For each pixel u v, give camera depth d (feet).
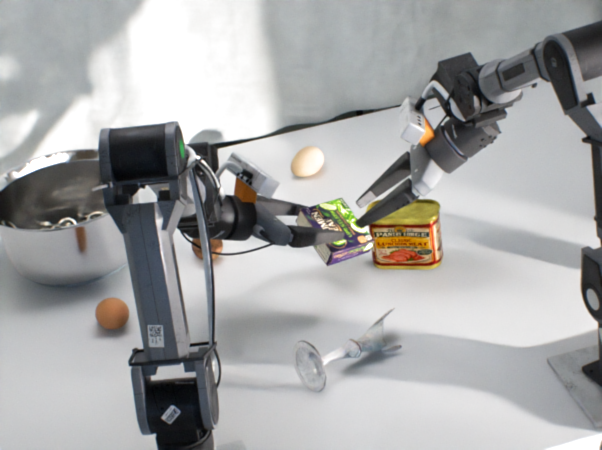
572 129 8.038
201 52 8.162
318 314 6.814
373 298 6.870
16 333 6.995
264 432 6.120
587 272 5.840
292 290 7.015
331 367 6.450
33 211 7.616
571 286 6.752
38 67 7.936
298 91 8.405
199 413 5.513
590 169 7.642
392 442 5.962
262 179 6.477
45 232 7.006
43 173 7.593
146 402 5.530
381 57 8.400
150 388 5.558
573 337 6.416
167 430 5.570
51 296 7.239
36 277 7.202
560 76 5.563
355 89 8.500
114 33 7.931
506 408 6.057
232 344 6.694
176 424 5.540
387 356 6.467
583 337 6.407
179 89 8.196
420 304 6.780
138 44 7.986
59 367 6.709
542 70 5.808
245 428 6.159
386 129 8.312
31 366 6.744
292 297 6.963
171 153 5.295
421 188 6.620
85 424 6.320
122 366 6.654
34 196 7.601
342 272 7.095
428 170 6.636
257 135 8.433
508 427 5.951
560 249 7.029
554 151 7.853
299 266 7.190
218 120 8.366
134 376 5.495
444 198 7.575
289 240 6.608
